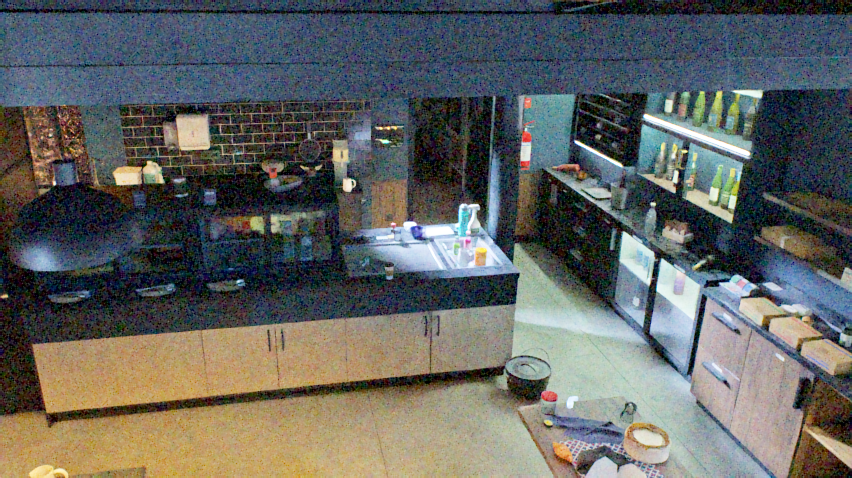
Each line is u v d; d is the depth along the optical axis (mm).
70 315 4128
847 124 3877
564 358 5280
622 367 5166
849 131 3866
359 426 4445
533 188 7400
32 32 746
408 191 7116
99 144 6246
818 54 952
